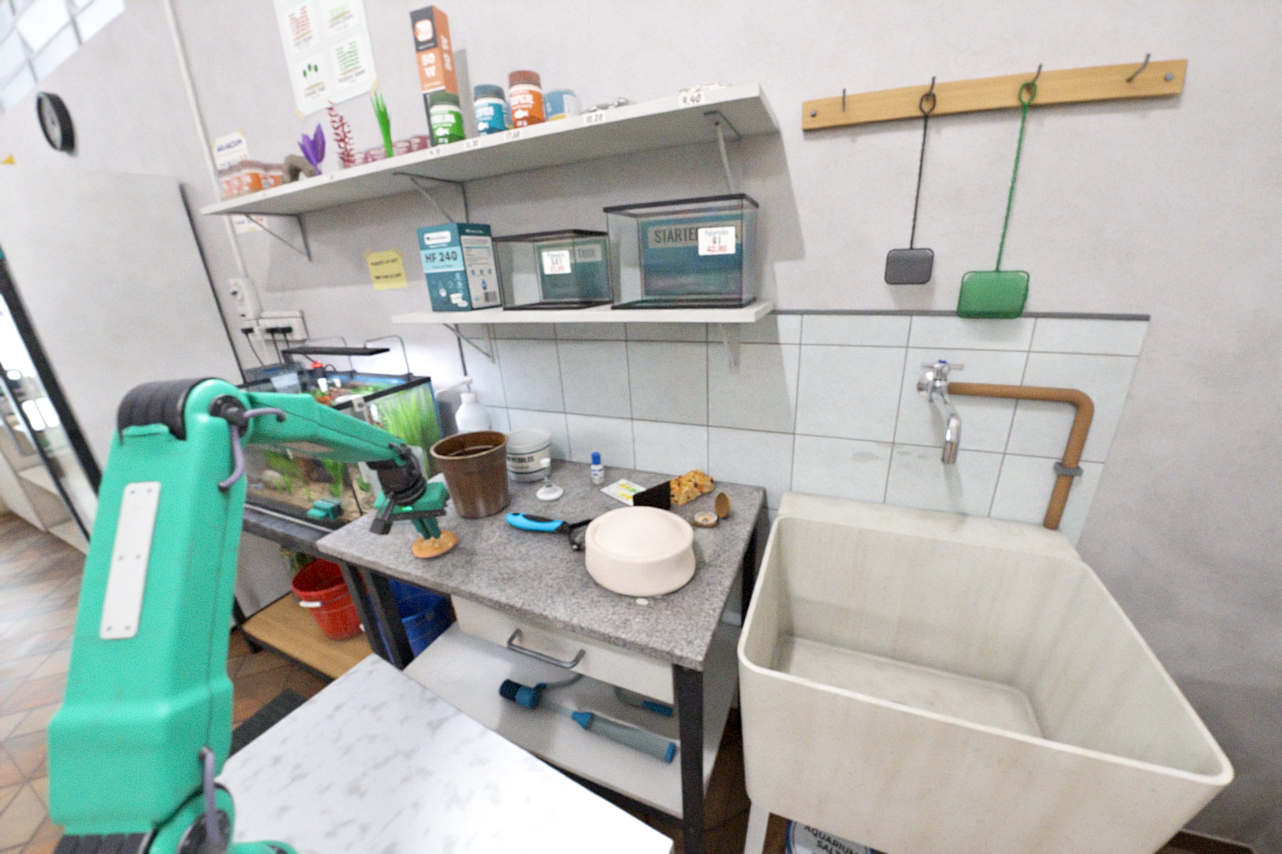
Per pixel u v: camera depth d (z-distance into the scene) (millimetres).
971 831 551
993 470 851
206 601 337
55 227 1231
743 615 1192
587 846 479
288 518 1234
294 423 462
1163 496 759
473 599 753
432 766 568
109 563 316
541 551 848
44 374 1247
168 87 1377
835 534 896
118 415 337
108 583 312
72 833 273
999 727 775
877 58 705
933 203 748
